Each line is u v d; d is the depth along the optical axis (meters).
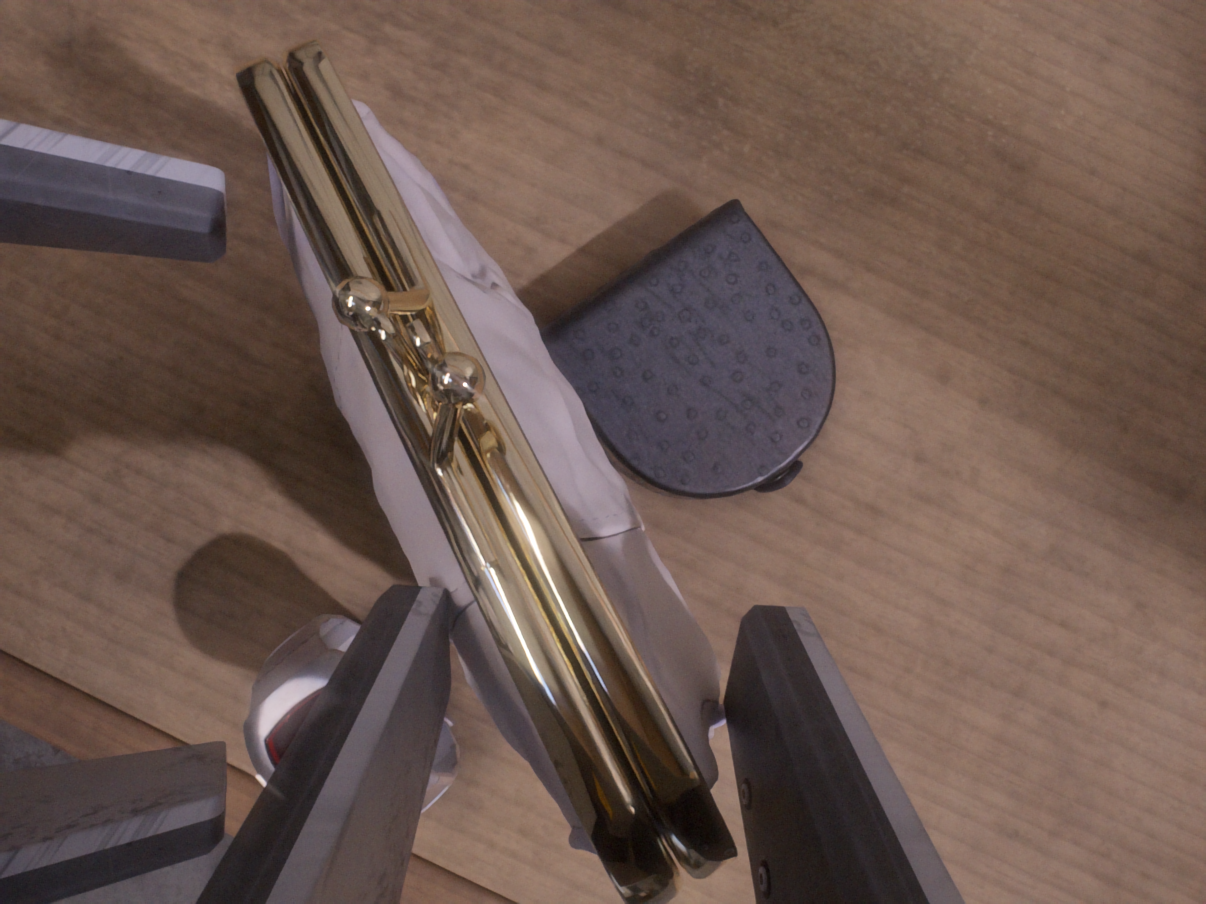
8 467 0.205
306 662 0.158
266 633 0.203
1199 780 0.207
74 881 0.078
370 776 0.058
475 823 0.200
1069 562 0.211
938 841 0.203
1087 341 0.217
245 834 0.050
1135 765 0.207
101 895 0.997
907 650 0.208
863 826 0.055
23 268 0.210
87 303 0.209
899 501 0.211
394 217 0.078
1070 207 0.221
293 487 0.207
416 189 0.098
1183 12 0.228
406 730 0.070
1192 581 0.212
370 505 0.207
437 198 0.117
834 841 0.055
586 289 0.214
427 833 0.199
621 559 0.088
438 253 0.095
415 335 0.061
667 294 0.192
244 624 0.203
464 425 0.073
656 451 0.188
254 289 0.211
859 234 0.218
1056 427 0.215
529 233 0.215
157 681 0.201
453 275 0.094
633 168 0.218
